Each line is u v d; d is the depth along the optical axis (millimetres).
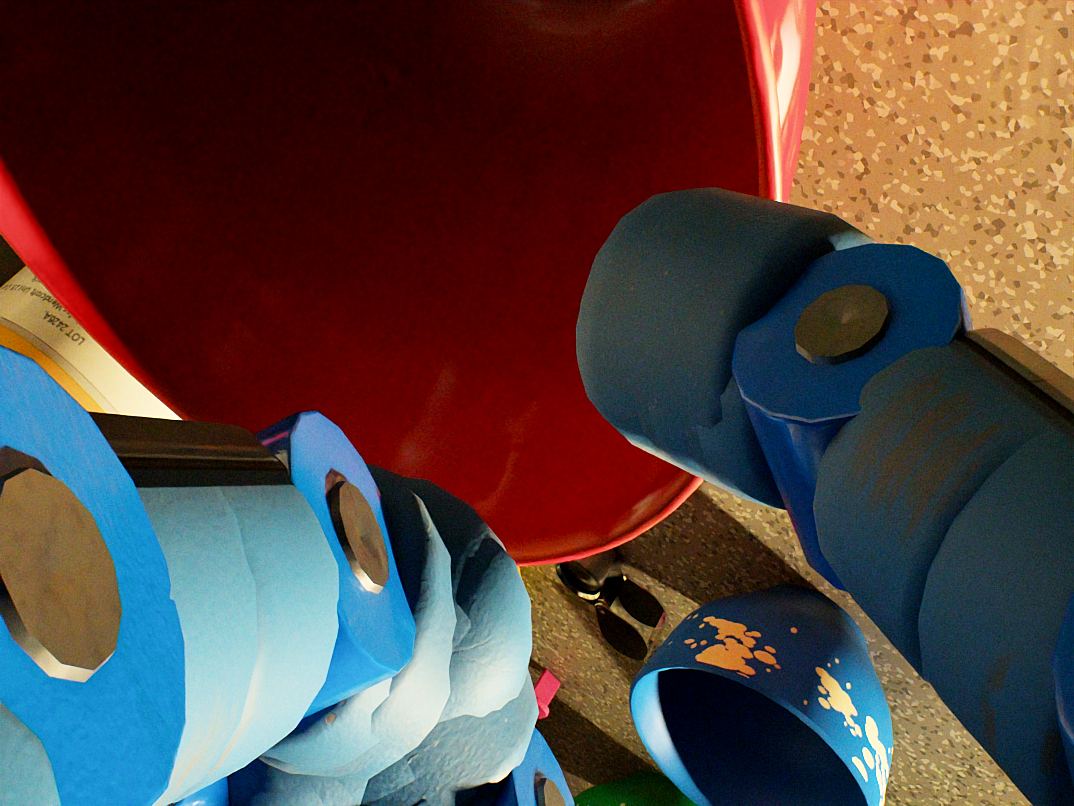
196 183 393
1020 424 68
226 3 395
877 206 375
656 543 554
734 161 315
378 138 404
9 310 518
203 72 395
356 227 397
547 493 319
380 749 83
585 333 99
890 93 349
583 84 386
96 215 380
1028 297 364
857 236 91
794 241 87
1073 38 308
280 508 66
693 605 568
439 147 401
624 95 375
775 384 80
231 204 395
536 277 371
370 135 404
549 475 323
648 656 584
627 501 284
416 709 83
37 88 371
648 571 572
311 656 66
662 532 546
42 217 373
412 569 82
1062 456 65
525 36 397
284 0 401
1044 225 346
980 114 336
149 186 388
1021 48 318
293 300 389
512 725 90
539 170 387
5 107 366
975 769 523
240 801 83
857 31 342
